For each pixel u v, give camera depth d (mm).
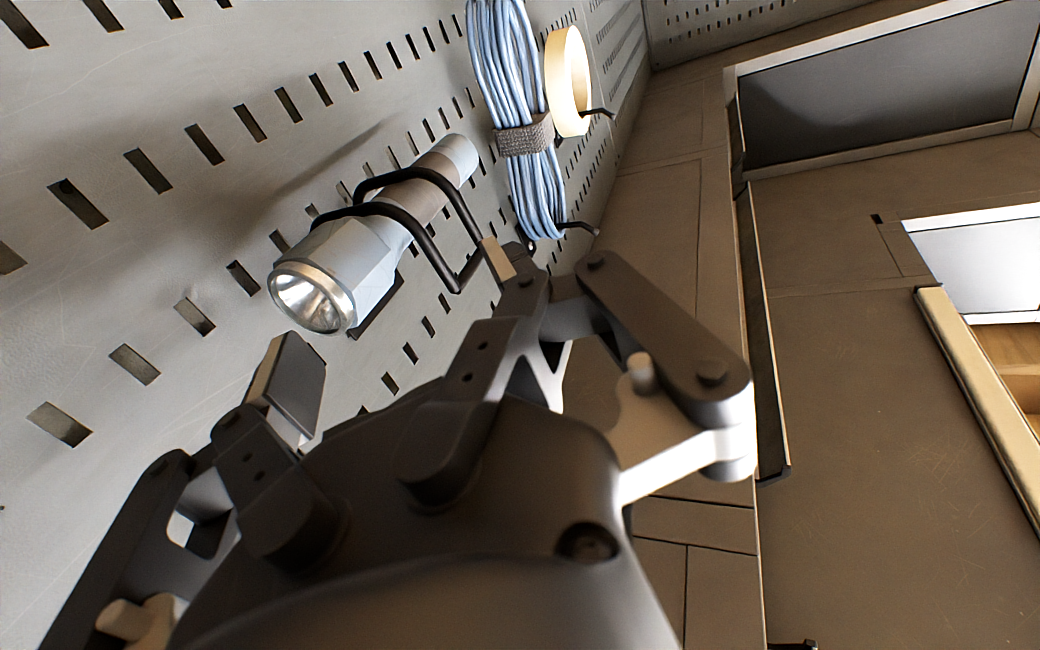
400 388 271
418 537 69
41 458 132
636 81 1086
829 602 503
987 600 459
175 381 164
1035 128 1011
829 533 554
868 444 618
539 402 108
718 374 70
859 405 665
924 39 971
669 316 86
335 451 92
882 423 633
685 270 535
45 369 134
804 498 594
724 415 69
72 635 78
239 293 187
